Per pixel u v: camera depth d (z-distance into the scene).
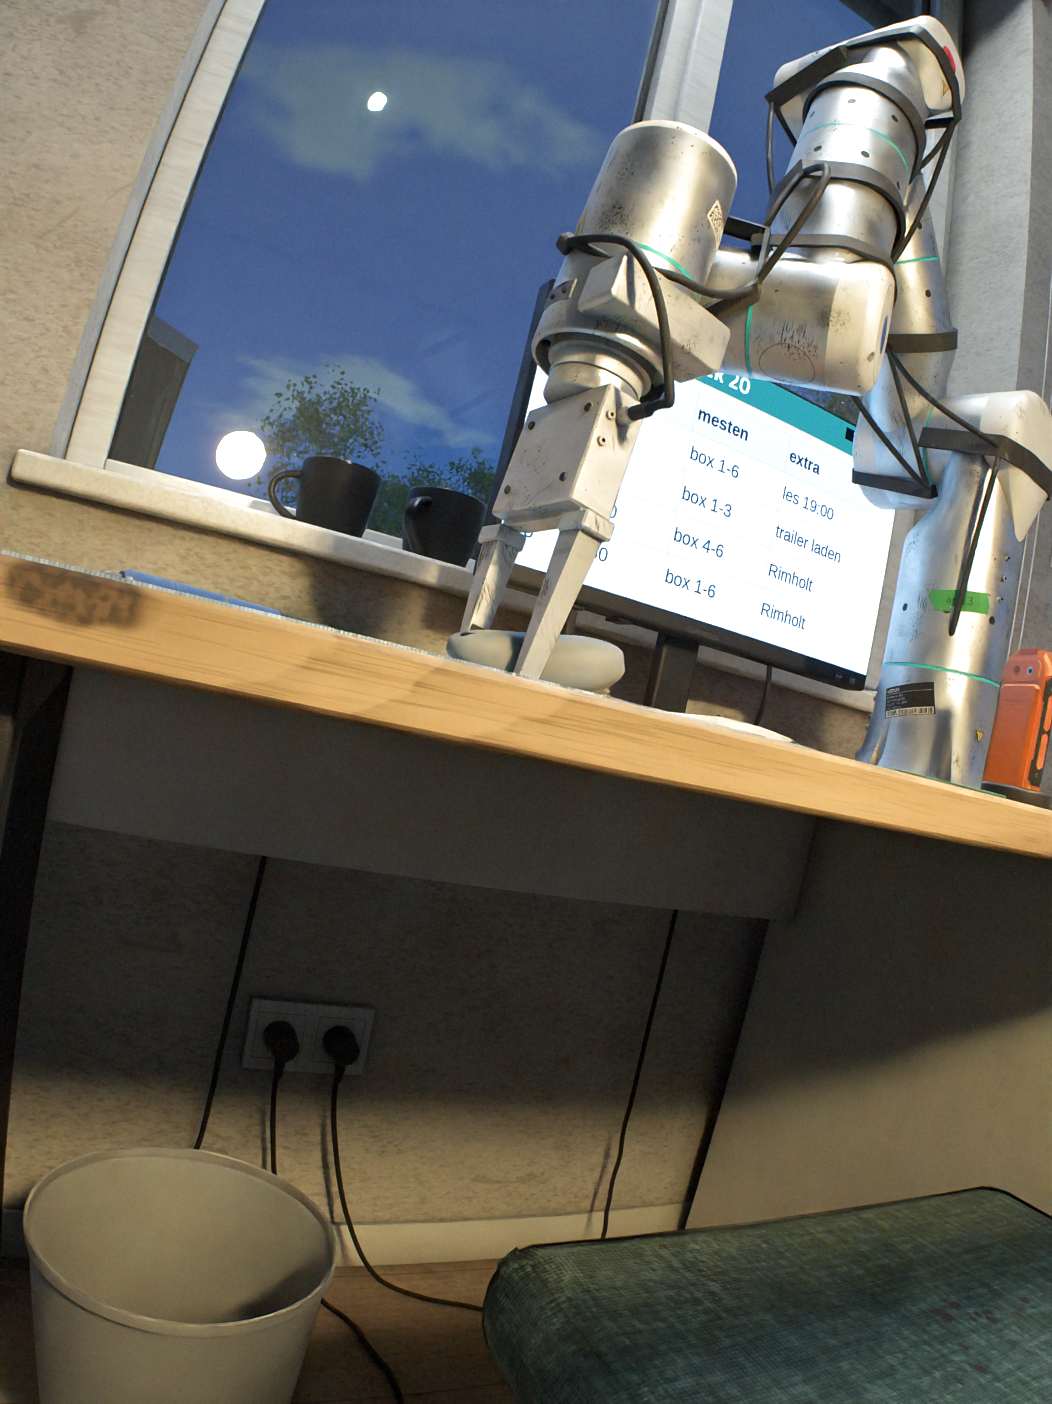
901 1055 0.999
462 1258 1.123
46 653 0.227
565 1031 1.164
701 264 0.575
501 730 0.285
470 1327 0.980
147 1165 0.708
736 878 1.154
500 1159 1.140
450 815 0.975
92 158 0.819
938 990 0.976
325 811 0.915
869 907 1.096
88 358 0.977
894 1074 1.001
